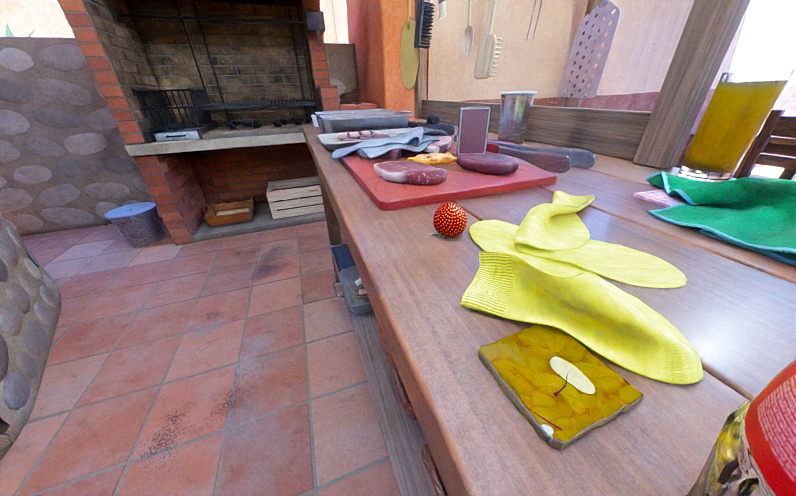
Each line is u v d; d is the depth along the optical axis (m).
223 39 2.131
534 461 0.117
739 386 0.144
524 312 0.181
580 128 0.644
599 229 0.300
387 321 0.201
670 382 0.144
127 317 1.448
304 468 0.848
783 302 0.196
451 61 2.077
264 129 2.050
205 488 0.811
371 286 0.240
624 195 0.389
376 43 1.984
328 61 2.525
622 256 0.248
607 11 0.480
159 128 1.874
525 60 2.271
